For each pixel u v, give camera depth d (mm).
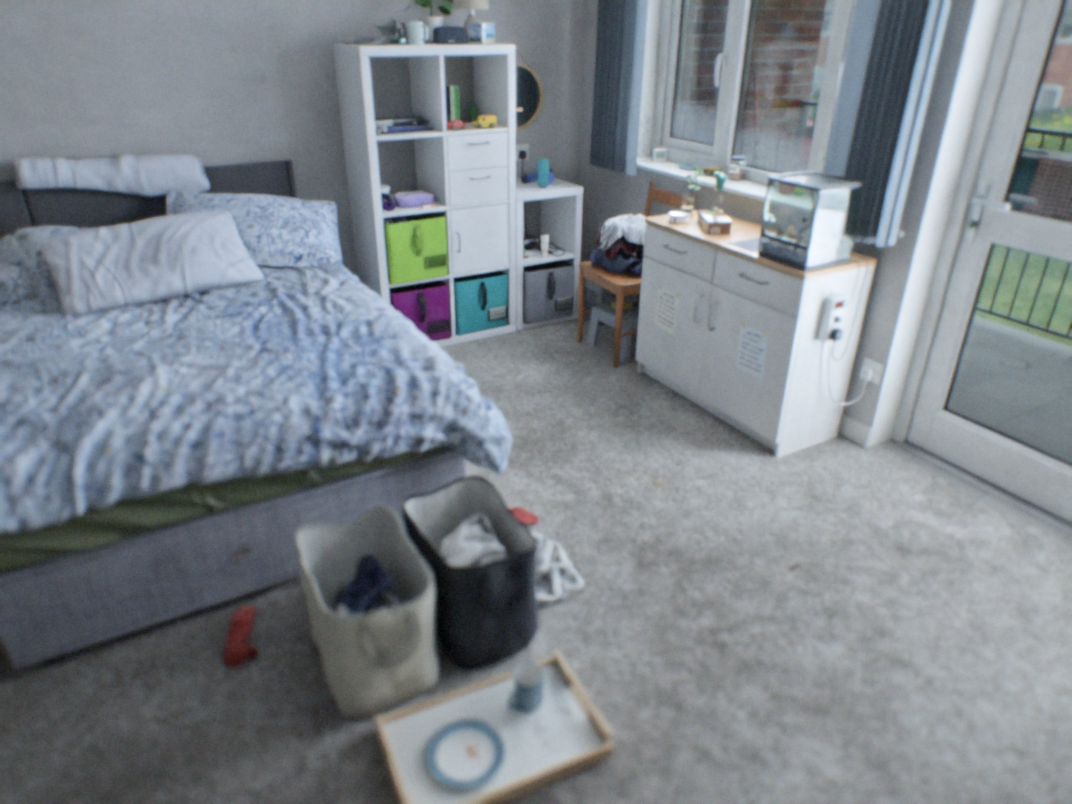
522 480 2876
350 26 3547
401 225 3626
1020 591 2342
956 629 2193
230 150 3499
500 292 4084
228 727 1869
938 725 1894
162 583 2074
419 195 3681
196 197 3272
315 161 3711
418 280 3795
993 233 2655
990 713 1928
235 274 2945
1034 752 1827
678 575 2394
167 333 2556
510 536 2161
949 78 2499
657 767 1781
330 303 2821
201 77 3324
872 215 2687
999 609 2269
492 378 3682
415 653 1869
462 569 1847
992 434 2834
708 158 3785
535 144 4282
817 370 2943
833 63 3053
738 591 2330
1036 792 1732
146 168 3213
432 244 3752
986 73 2536
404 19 3656
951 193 2712
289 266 3212
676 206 3738
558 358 3905
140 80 3215
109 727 1866
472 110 3914
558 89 4218
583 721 1862
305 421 2073
